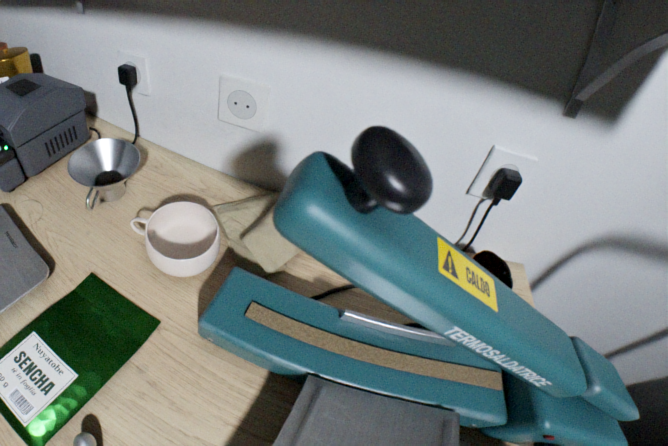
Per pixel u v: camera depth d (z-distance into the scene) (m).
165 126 0.563
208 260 0.307
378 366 0.144
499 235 0.233
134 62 0.531
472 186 0.251
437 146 0.278
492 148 0.227
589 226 0.121
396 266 0.097
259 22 0.370
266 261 0.308
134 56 0.524
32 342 0.195
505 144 0.215
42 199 0.435
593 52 0.107
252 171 0.476
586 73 0.117
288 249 0.325
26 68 0.664
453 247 0.108
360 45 0.303
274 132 0.421
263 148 0.444
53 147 0.505
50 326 0.223
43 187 0.462
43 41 0.743
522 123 0.194
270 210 0.381
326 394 0.133
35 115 0.457
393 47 0.279
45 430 0.113
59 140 0.517
